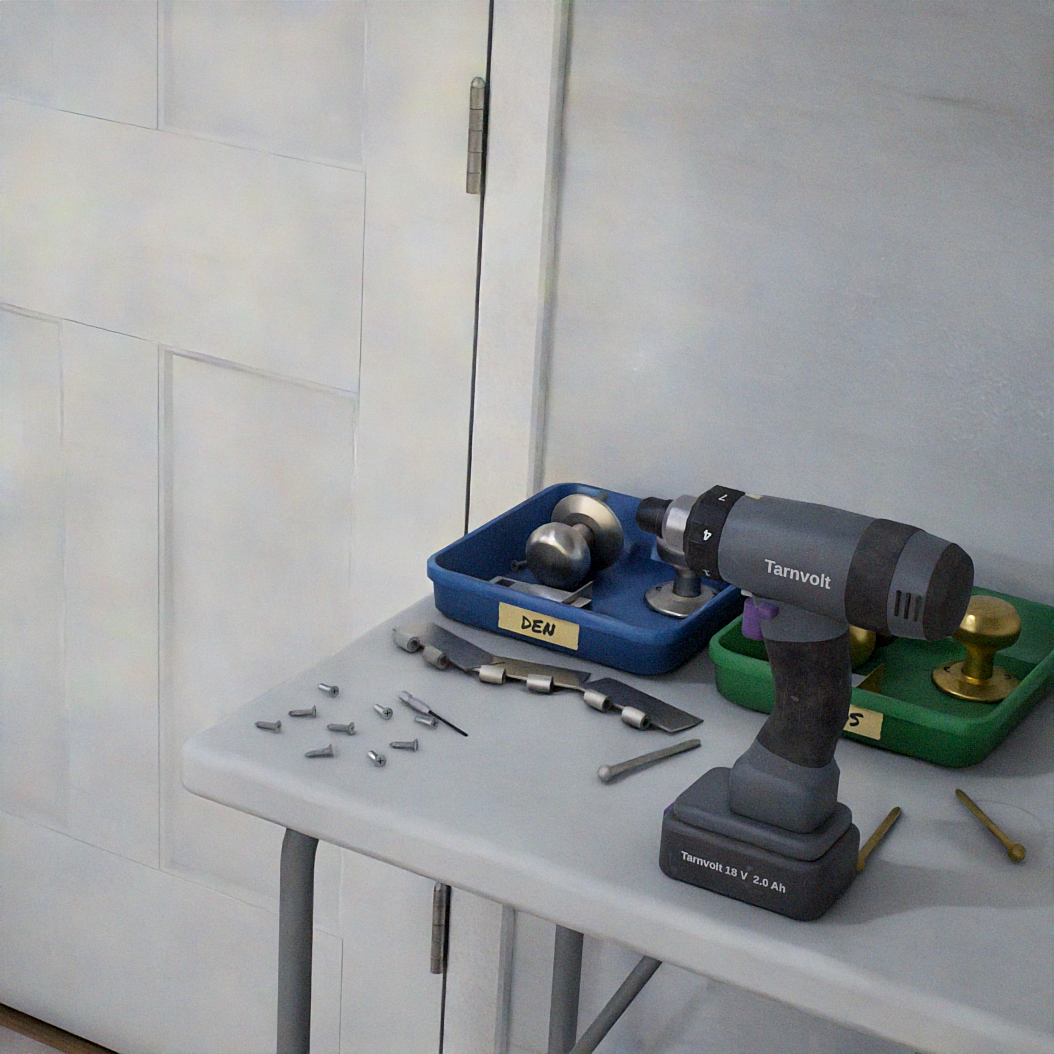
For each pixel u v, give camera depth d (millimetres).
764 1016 2194
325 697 1776
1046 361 1872
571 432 2112
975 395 1910
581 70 2001
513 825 1619
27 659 2542
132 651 2458
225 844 2477
